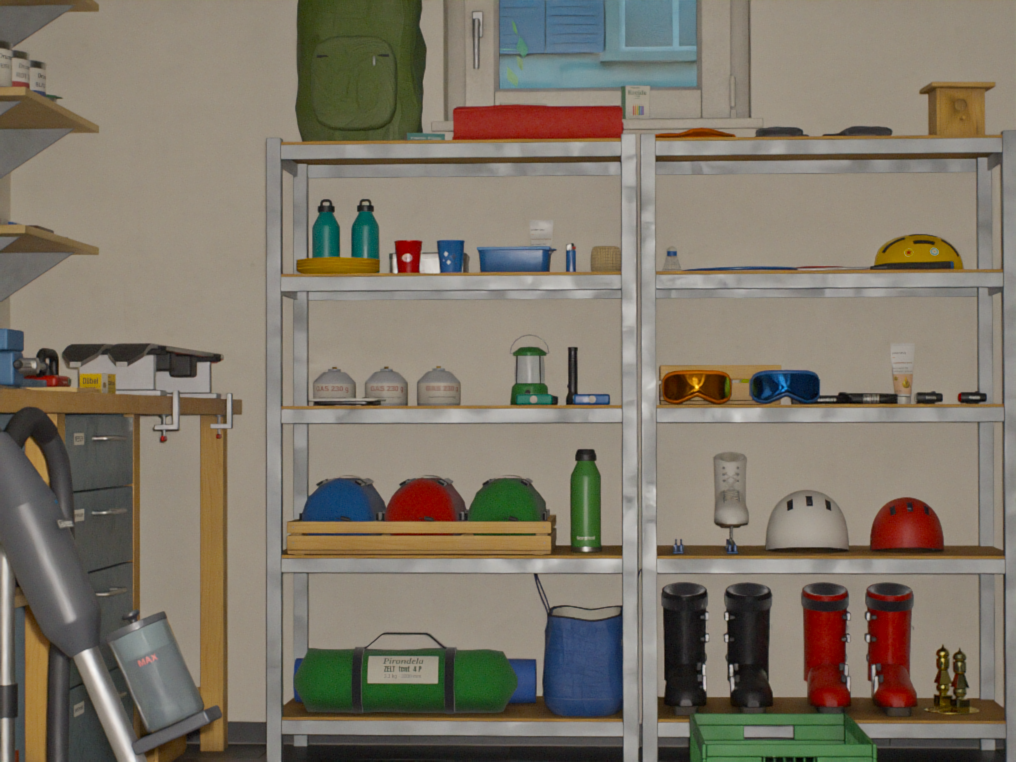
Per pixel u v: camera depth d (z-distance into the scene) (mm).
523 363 5719
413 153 5451
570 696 5430
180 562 5926
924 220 5819
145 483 5935
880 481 5815
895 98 5829
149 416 5938
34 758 4159
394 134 5602
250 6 5939
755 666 5587
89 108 5962
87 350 4919
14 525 2856
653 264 5406
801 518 5479
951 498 5803
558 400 5871
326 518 5510
